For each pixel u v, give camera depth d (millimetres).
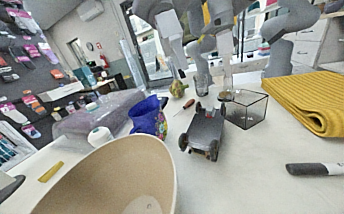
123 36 3187
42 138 1524
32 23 1399
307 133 245
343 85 305
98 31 3384
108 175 207
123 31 3094
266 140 255
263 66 1829
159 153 193
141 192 217
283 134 258
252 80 872
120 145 212
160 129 291
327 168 172
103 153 202
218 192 194
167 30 279
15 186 318
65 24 3676
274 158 218
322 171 172
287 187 177
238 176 207
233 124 325
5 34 1220
